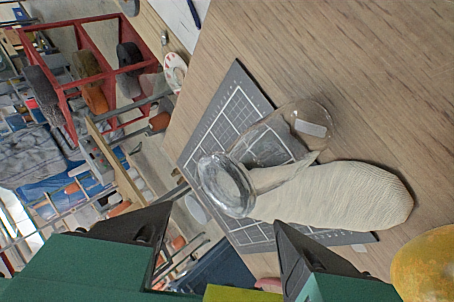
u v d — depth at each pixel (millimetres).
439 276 133
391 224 197
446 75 139
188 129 396
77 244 101
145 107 2390
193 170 449
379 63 160
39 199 3023
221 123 316
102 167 1521
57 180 4086
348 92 183
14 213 7151
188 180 489
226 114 299
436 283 134
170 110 1803
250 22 217
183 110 379
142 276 95
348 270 127
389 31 148
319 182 229
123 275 94
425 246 148
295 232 163
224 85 277
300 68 203
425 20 135
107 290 87
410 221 194
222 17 238
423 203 180
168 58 540
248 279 1648
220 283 1572
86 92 1997
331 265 129
